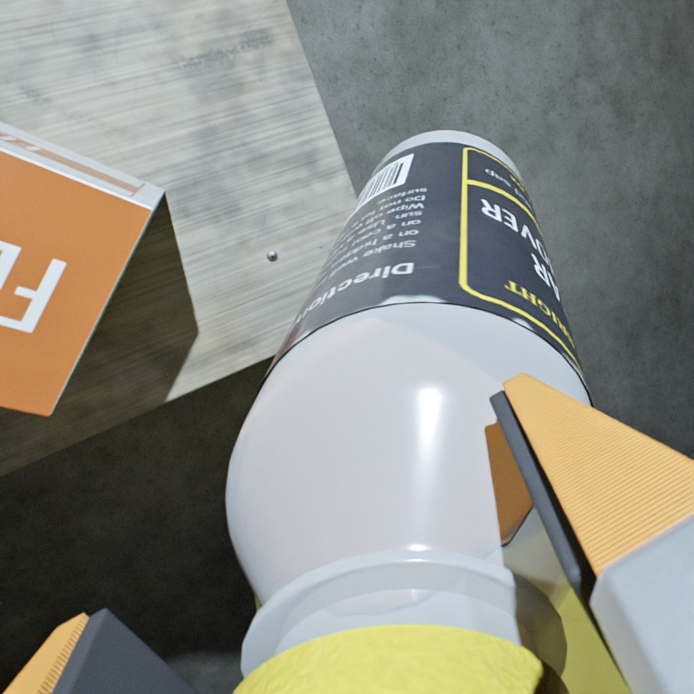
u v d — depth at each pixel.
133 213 0.290
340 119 1.277
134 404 0.398
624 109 1.646
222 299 0.411
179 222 0.388
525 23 1.442
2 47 0.327
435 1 1.323
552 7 1.469
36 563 1.173
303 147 0.416
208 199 0.394
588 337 1.762
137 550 1.262
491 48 1.413
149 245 0.383
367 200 0.128
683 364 1.998
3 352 0.277
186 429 1.258
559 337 0.086
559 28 1.491
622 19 1.579
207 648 1.386
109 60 0.352
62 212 0.276
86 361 0.379
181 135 0.378
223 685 1.426
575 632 0.613
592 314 1.750
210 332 0.412
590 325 1.756
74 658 0.050
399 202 0.114
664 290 1.877
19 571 1.162
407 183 0.125
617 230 1.728
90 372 0.382
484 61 1.411
